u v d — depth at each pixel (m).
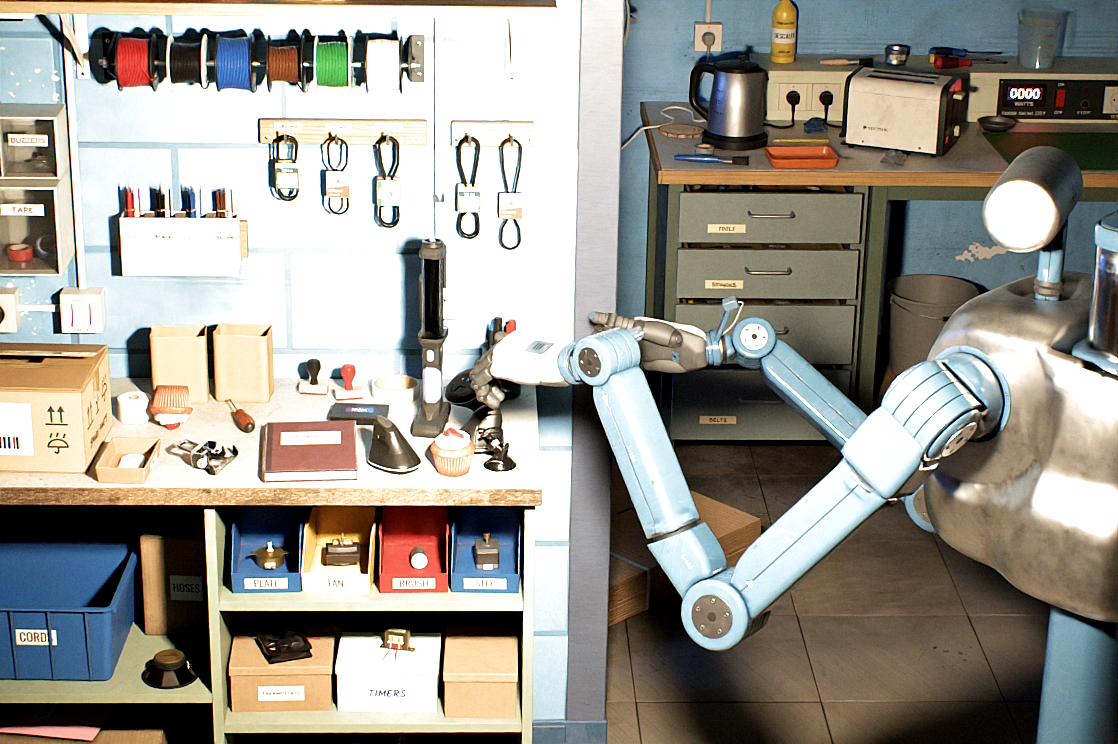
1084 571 3.207
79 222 4.071
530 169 4.081
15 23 3.952
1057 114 6.127
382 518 3.969
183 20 3.961
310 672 3.953
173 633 4.107
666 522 3.460
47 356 3.875
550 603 4.397
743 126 5.800
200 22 3.963
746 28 6.218
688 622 3.452
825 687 4.931
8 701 3.905
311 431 3.914
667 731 4.744
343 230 4.109
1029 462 3.285
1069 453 3.211
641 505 3.488
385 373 4.213
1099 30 6.256
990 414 3.269
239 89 3.907
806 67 6.092
